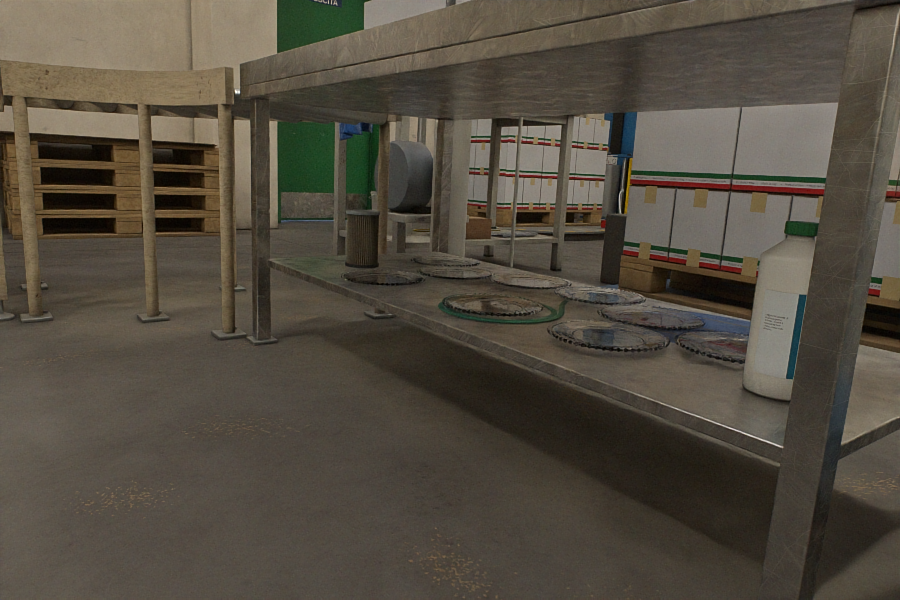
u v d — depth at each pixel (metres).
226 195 1.823
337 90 1.438
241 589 0.793
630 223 2.408
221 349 1.782
